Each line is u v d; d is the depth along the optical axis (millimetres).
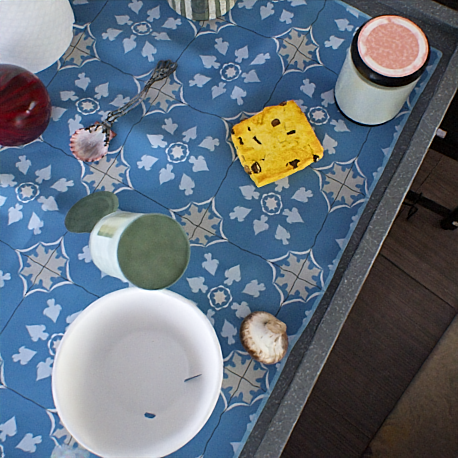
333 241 554
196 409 472
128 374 509
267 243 548
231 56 613
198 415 459
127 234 444
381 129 589
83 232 527
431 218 1522
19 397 513
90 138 582
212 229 558
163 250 459
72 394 468
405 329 1439
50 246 553
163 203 566
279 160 560
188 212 563
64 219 558
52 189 565
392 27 516
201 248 545
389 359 1418
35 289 541
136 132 577
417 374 1401
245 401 512
